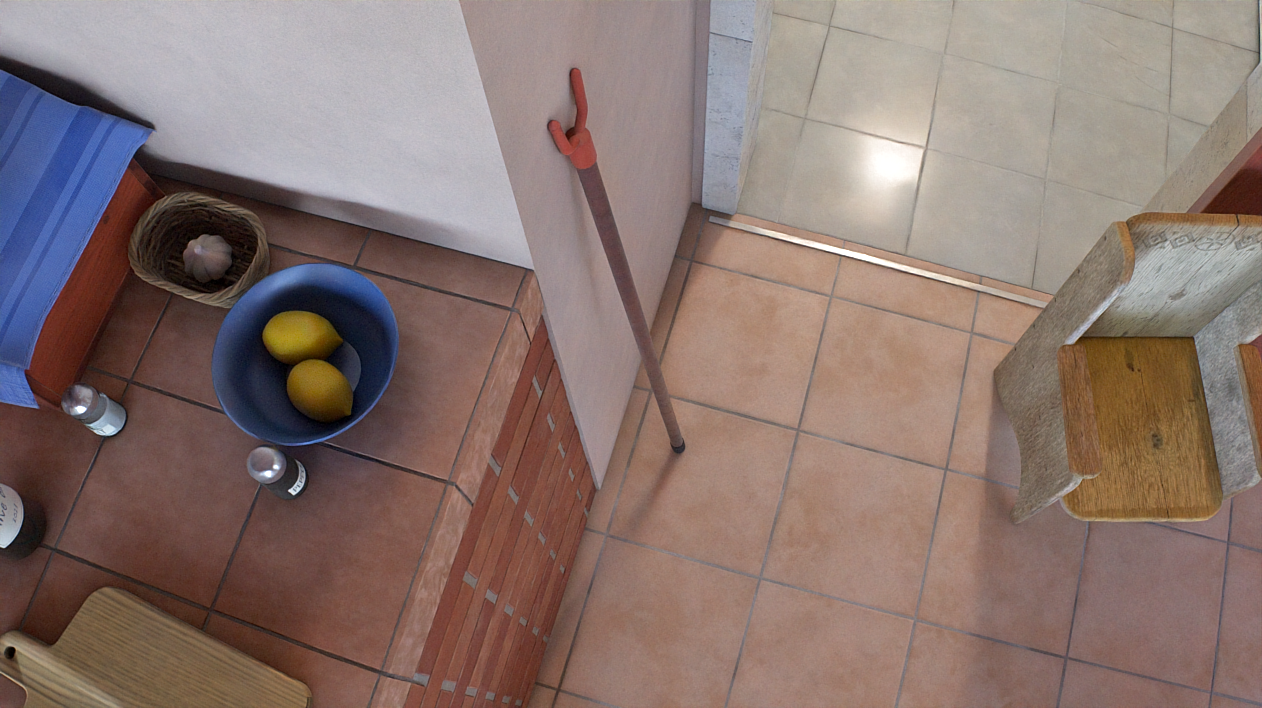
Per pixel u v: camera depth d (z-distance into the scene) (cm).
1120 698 185.9
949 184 230.8
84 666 92.1
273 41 81.1
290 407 102.9
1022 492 193.1
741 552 199.1
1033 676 188.2
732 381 212.9
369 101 86.2
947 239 225.2
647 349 157.4
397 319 108.0
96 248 103.0
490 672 144.5
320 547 98.6
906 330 216.8
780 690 188.6
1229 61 245.0
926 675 189.0
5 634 93.2
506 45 81.8
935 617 193.3
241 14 78.5
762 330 217.3
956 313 218.2
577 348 144.4
